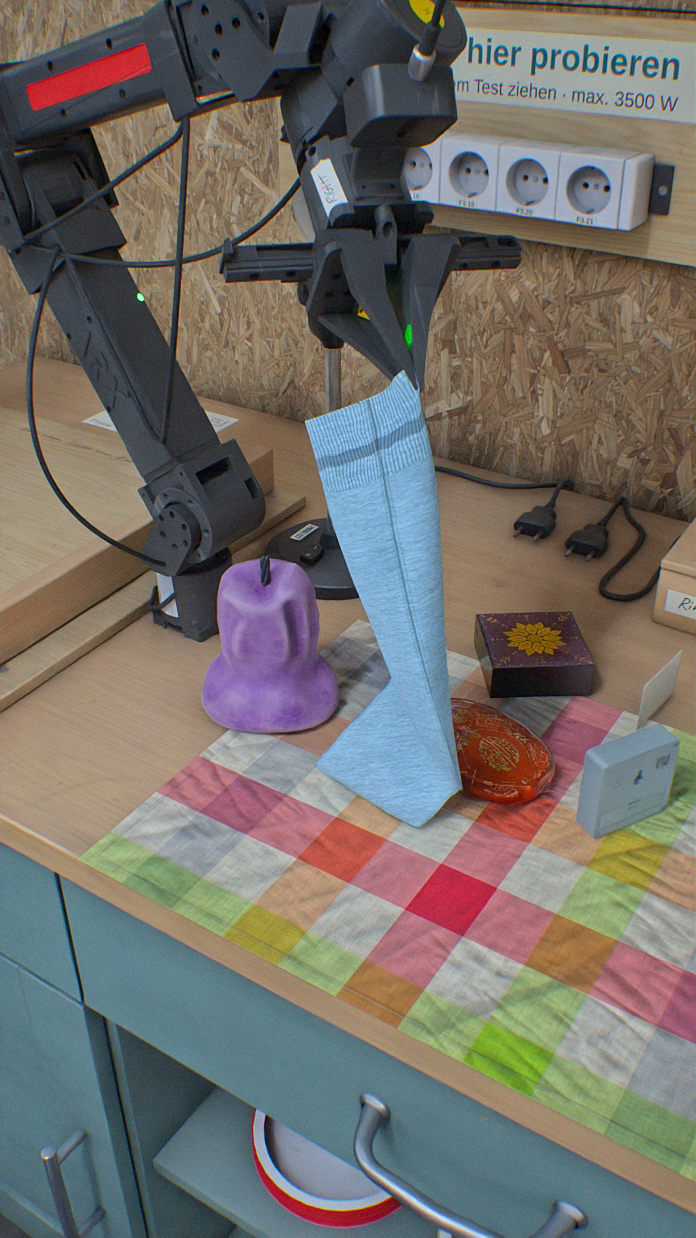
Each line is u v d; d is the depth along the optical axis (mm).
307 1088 705
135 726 799
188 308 1297
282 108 636
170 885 668
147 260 1297
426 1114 644
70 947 799
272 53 600
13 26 1246
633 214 912
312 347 1225
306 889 665
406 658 615
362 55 575
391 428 586
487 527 1053
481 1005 594
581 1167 586
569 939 632
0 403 1317
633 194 901
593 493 1118
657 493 1079
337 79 592
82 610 900
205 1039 749
